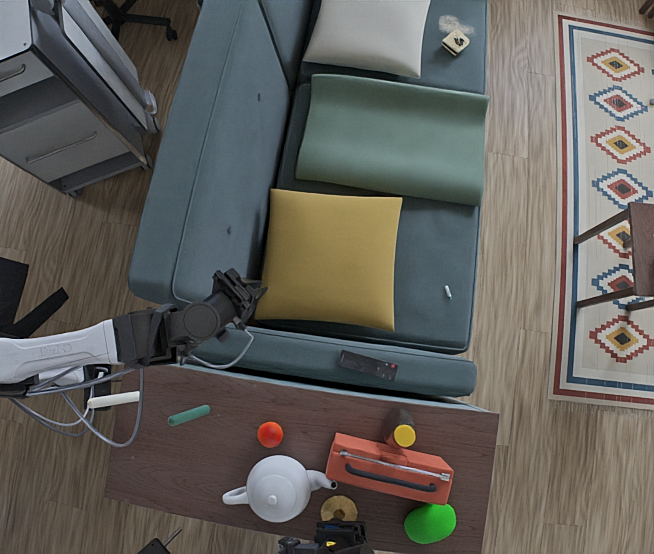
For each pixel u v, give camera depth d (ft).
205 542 5.251
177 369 3.205
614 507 5.142
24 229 6.138
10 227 6.155
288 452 3.071
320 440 3.080
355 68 4.829
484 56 4.880
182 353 2.170
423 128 4.509
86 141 4.980
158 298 2.993
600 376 5.450
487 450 3.023
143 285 2.956
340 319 4.015
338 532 2.368
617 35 6.417
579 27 6.459
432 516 2.741
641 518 5.096
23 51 3.384
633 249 4.341
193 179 3.082
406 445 2.558
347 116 4.558
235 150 3.634
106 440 2.505
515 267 5.779
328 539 2.343
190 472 3.062
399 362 3.678
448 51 4.804
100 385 3.165
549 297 5.687
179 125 3.158
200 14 3.390
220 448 3.089
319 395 3.140
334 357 3.704
